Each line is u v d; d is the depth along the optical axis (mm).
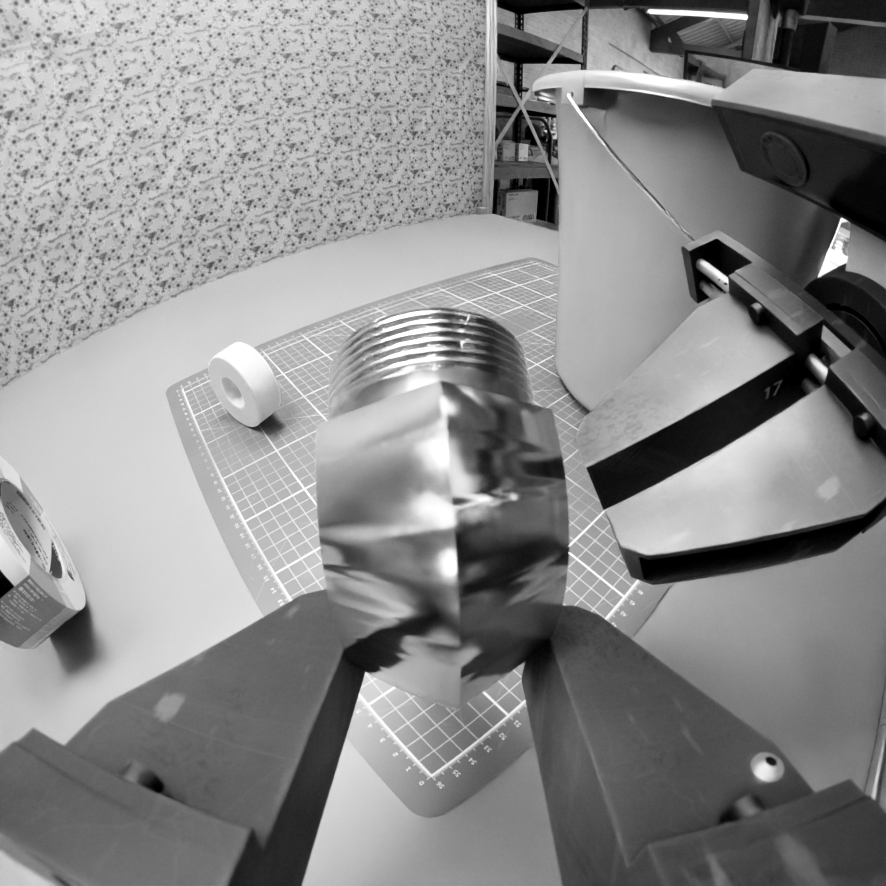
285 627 77
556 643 79
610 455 100
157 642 192
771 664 171
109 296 514
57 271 423
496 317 486
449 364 69
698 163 164
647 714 53
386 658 67
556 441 72
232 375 301
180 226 542
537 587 65
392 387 70
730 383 91
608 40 4169
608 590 227
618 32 4171
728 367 94
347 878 107
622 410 106
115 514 263
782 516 66
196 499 281
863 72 3462
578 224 263
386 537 61
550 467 69
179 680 53
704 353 101
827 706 138
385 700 181
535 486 66
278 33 429
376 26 512
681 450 104
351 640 69
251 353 305
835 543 69
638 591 224
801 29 1134
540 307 512
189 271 598
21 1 179
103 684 162
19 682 143
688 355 103
